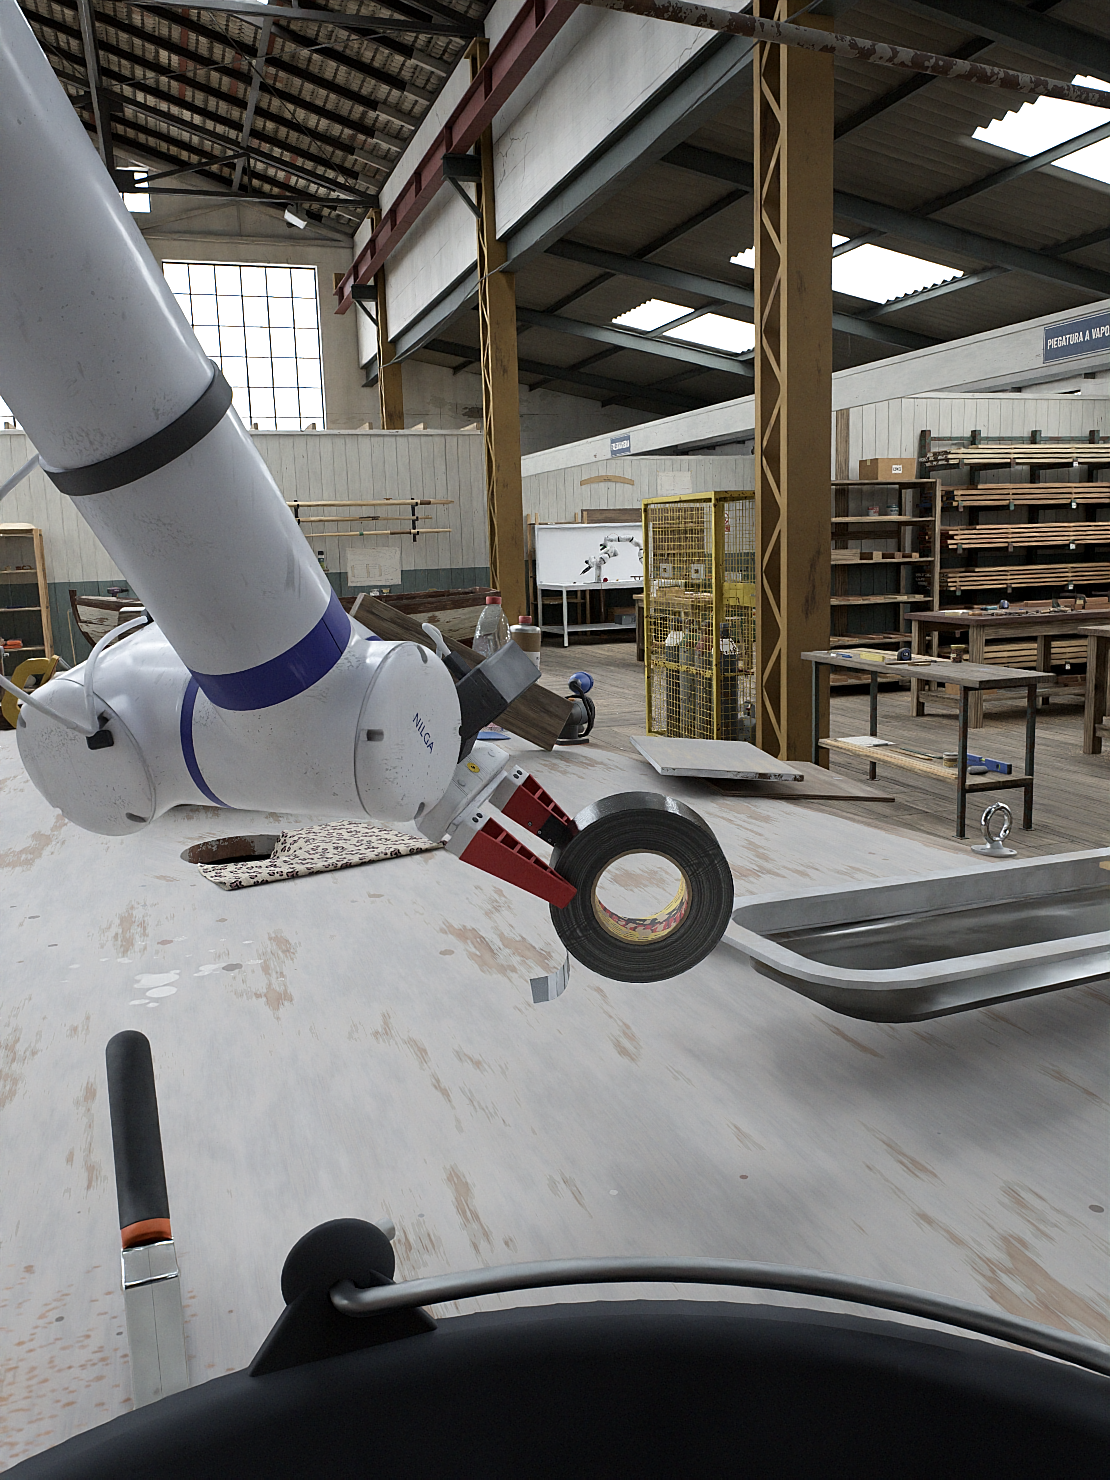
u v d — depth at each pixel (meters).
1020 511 11.720
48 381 0.481
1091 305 6.948
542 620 18.563
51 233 0.450
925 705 10.090
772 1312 0.219
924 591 11.349
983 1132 0.814
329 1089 0.908
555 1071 0.928
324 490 13.106
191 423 0.513
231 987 1.127
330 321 21.198
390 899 1.392
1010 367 7.656
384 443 13.240
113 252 0.471
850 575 11.216
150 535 0.534
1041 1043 0.952
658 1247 0.693
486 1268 0.214
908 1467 0.208
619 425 23.189
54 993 1.125
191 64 16.140
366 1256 0.211
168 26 15.201
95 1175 0.793
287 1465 0.204
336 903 1.383
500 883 1.444
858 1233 0.701
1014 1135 0.809
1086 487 11.470
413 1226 0.722
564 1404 0.216
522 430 22.591
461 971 1.151
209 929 1.302
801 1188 0.751
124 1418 0.197
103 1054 0.984
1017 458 11.086
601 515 18.604
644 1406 0.217
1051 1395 0.198
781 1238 0.699
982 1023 0.994
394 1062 0.952
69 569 12.399
